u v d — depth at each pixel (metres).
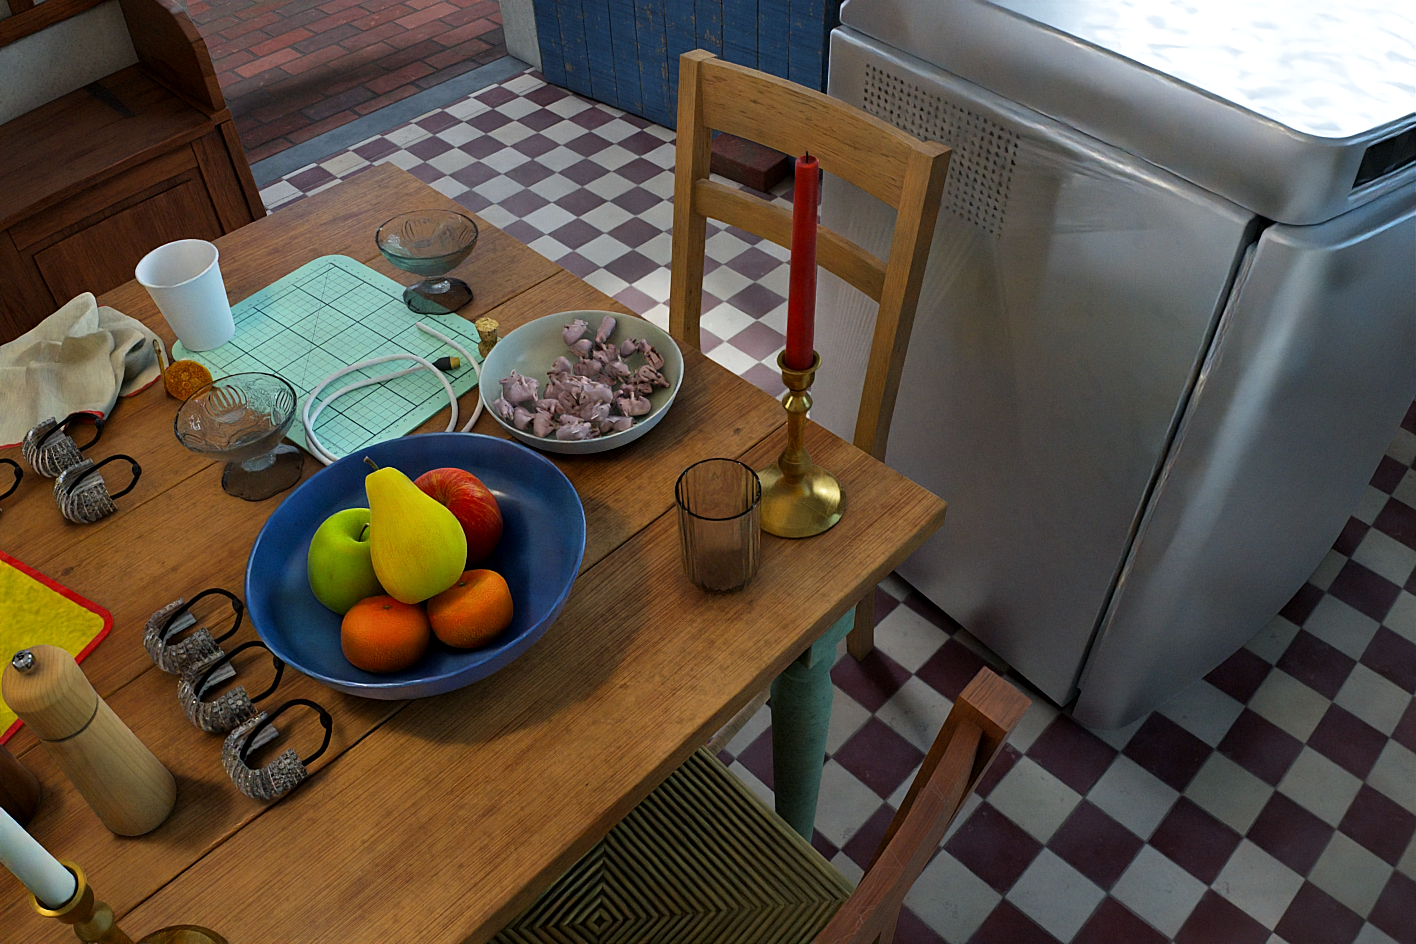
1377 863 1.437
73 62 2.182
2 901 0.686
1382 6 1.131
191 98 2.138
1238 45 1.044
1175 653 1.460
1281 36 1.061
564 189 2.719
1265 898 1.417
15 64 2.089
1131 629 1.392
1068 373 1.256
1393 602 1.753
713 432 0.991
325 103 3.079
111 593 0.875
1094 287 1.166
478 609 0.776
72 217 1.986
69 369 1.049
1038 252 1.204
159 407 1.035
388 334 1.099
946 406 1.461
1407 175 1.015
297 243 1.226
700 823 1.042
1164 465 1.230
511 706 0.791
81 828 0.728
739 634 0.830
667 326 2.320
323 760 0.765
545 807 0.735
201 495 0.951
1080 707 1.553
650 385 1.017
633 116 2.975
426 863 0.710
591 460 0.969
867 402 1.291
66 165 1.975
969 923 1.414
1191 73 1.000
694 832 1.041
